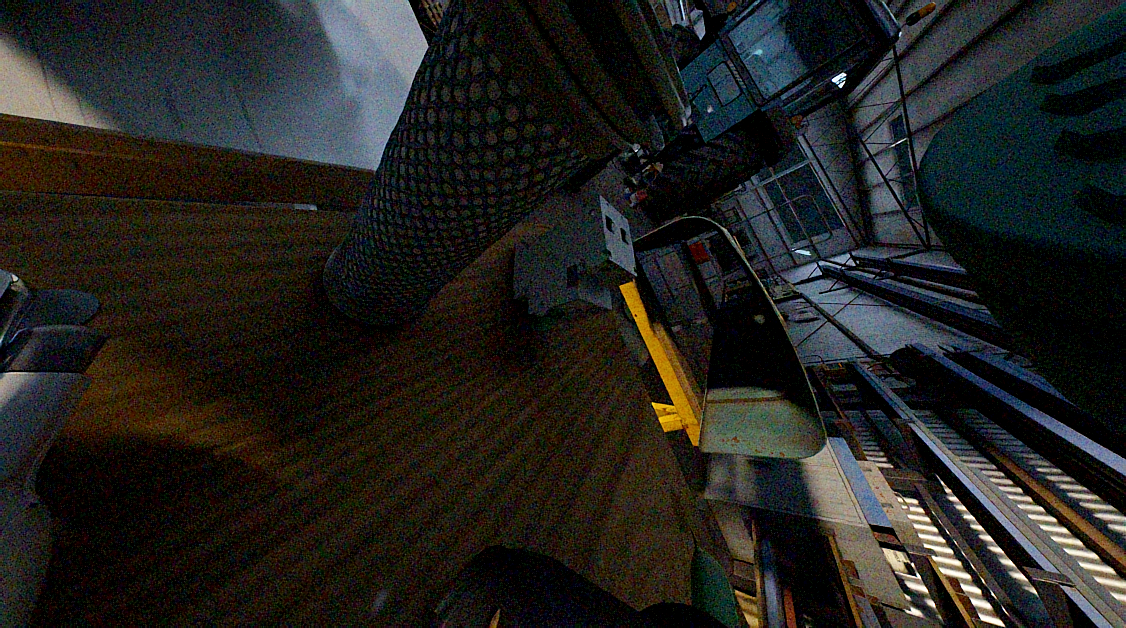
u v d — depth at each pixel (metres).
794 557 1.630
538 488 0.143
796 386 0.708
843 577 1.251
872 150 8.813
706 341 4.149
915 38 6.045
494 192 0.052
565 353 0.204
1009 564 1.482
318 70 0.179
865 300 5.471
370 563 0.087
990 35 4.672
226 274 0.088
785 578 1.637
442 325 0.138
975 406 2.116
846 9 2.720
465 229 0.062
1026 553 1.137
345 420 0.096
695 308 4.487
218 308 0.084
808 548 1.576
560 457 0.162
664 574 0.192
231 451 0.076
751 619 1.663
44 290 0.065
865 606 1.182
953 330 3.540
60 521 0.056
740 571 1.759
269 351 0.089
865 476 1.812
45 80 0.097
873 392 2.435
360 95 0.197
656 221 4.753
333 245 0.115
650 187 4.124
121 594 0.058
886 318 4.476
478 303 0.160
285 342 0.092
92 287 0.069
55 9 0.105
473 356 0.144
